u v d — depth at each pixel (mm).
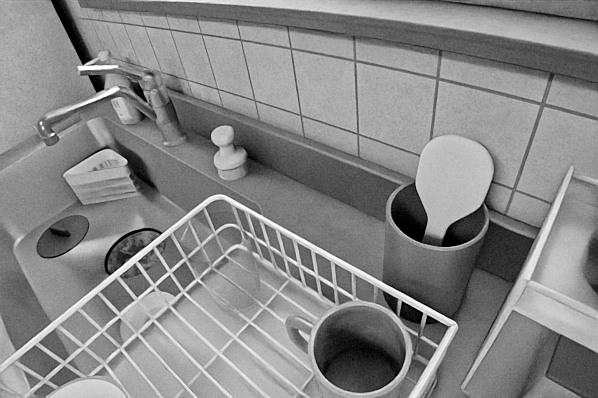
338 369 338
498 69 297
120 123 859
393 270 359
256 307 432
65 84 954
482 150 303
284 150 569
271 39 465
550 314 209
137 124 840
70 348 620
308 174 564
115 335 631
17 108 883
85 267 765
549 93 280
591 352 247
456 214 337
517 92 298
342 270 459
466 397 327
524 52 254
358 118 448
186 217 397
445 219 346
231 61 553
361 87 415
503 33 262
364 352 346
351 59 400
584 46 231
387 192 466
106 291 709
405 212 389
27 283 735
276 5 400
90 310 678
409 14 318
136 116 831
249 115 612
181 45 623
